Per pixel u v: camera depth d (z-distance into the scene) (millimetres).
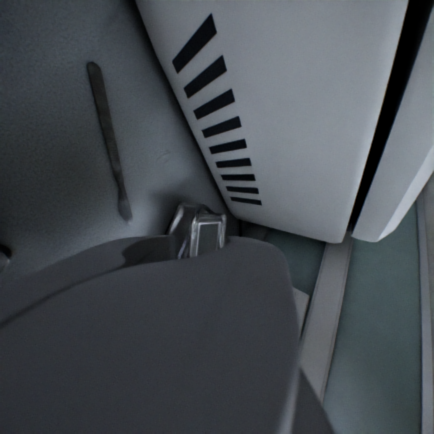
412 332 173
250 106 124
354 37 70
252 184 192
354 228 152
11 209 105
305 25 77
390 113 99
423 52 63
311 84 92
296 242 316
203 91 140
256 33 90
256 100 118
